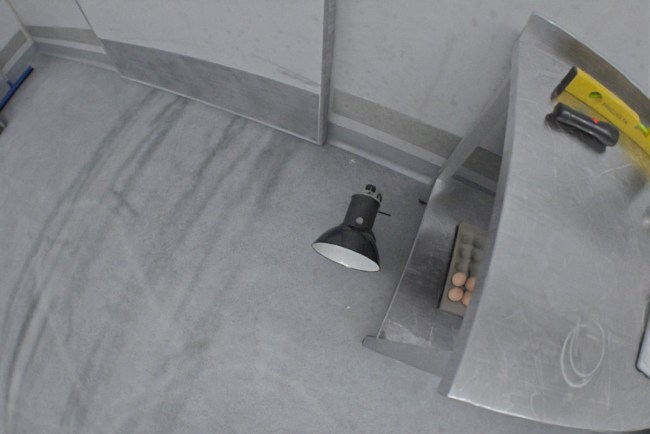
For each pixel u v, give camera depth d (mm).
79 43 1446
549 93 448
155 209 1219
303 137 1318
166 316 1058
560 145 404
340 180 1268
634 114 385
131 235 1175
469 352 298
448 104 870
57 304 1051
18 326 994
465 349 301
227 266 1134
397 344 621
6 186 1270
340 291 1103
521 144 401
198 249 1157
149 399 936
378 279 1119
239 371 993
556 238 346
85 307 1055
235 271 1128
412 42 737
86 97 1483
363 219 872
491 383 283
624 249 337
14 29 1373
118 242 1163
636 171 394
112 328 1030
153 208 1220
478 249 907
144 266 1128
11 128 1436
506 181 382
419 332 837
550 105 437
